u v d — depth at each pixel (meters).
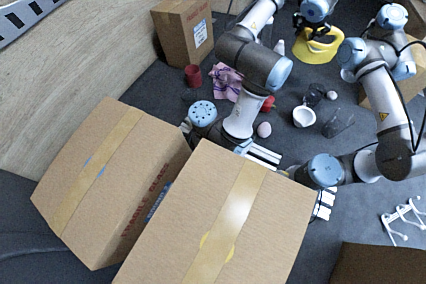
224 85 0.861
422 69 0.474
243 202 0.302
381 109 0.240
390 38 0.271
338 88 0.846
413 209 0.519
